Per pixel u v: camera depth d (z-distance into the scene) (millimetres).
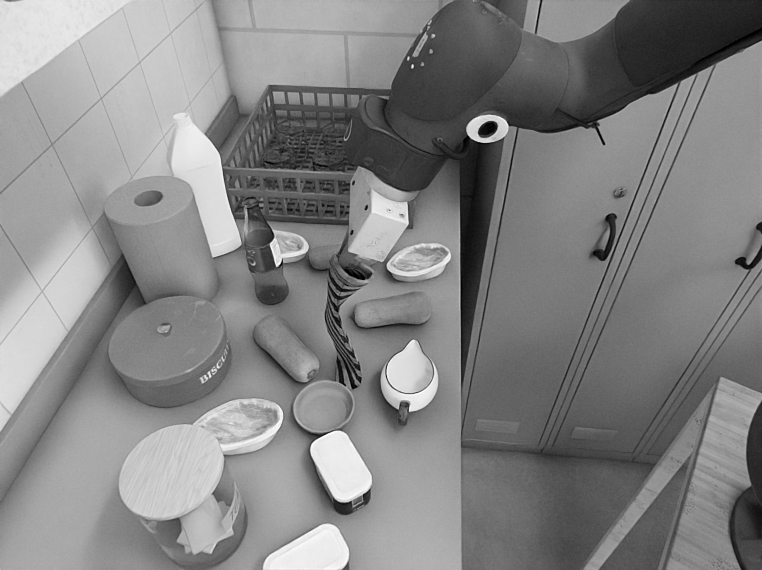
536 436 1643
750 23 392
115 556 656
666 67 448
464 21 445
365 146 529
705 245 1086
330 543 618
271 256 882
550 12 813
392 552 659
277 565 601
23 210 725
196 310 849
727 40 410
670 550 637
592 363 1377
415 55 475
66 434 775
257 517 689
